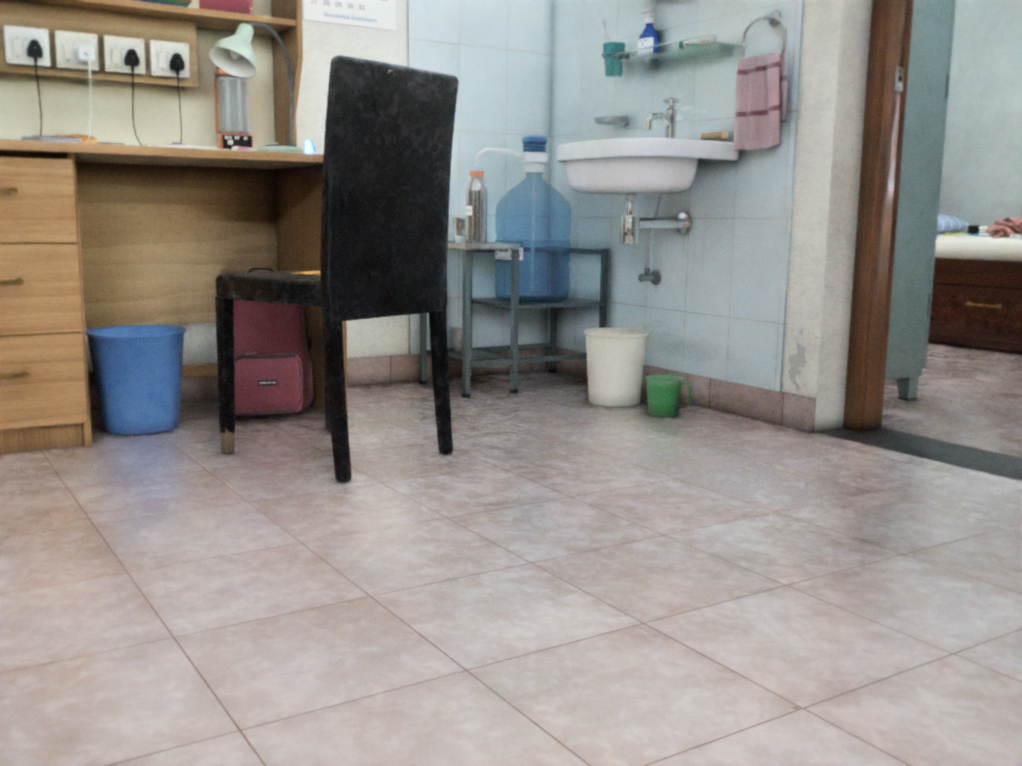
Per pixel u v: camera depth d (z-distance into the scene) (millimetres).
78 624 1460
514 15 3647
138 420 2691
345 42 3329
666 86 3239
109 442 2613
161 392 2708
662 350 3358
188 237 3126
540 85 3750
